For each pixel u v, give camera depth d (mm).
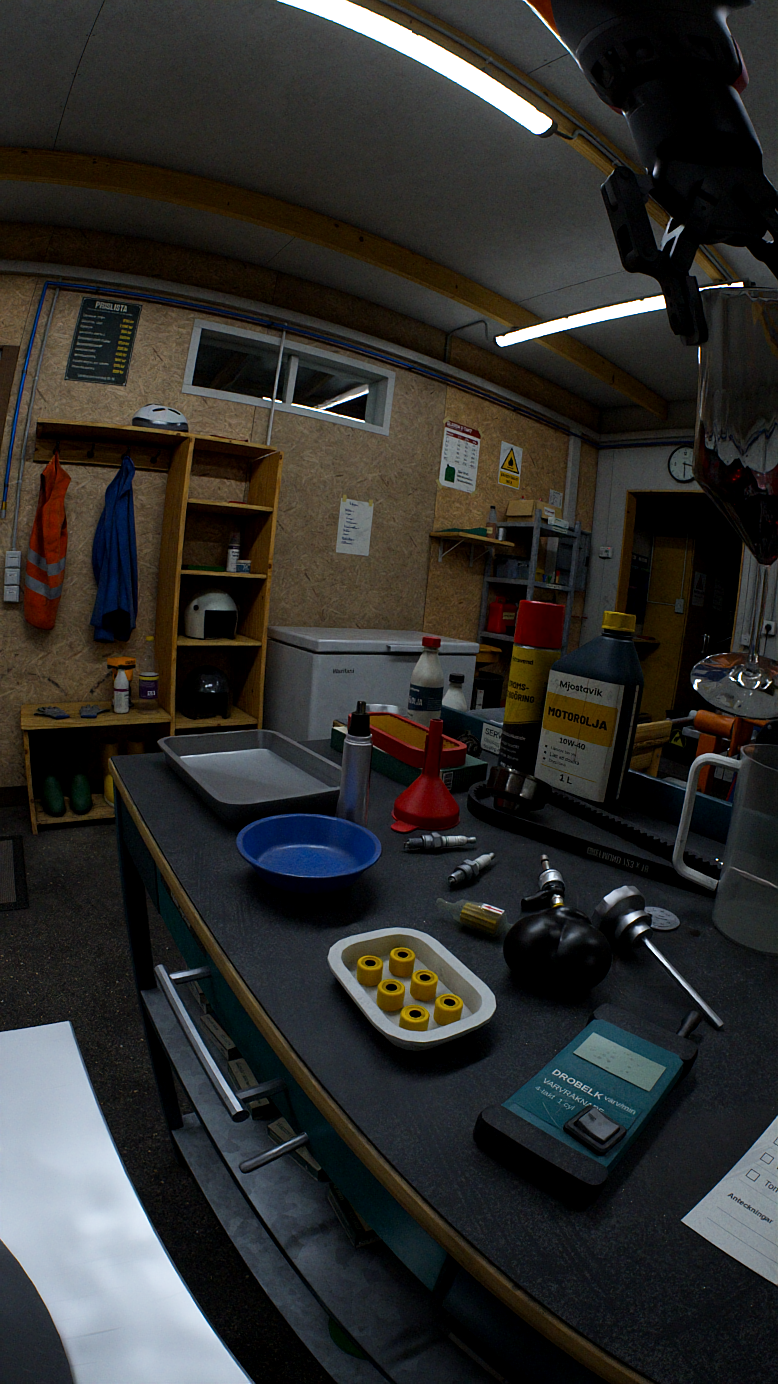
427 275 2268
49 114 940
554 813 658
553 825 621
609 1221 166
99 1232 163
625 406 3952
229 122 1222
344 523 3027
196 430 2426
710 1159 192
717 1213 159
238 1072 588
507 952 341
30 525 2071
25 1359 67
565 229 1836
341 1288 335
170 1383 93
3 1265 111
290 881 399
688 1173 186
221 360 3103
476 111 1178
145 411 2100
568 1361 118
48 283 1745
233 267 2273
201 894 408
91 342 1999
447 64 833
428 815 581
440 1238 170
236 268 2284
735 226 206
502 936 399
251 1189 441
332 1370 386
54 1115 225
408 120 1254
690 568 4617
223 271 2252
